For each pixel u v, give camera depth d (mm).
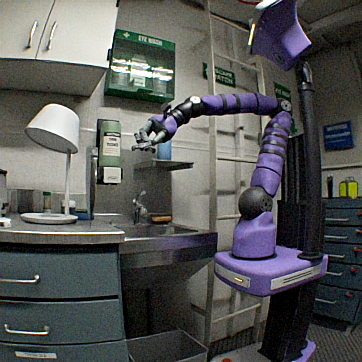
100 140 1060
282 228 888
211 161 1221
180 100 1349
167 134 762
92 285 583
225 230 1431
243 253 733
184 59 1386
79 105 1084
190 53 1411
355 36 1468
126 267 761
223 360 822
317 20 1438
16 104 935
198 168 1370
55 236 541
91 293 579
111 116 1157
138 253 786
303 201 797
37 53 707
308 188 694
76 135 749
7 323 445
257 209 743
